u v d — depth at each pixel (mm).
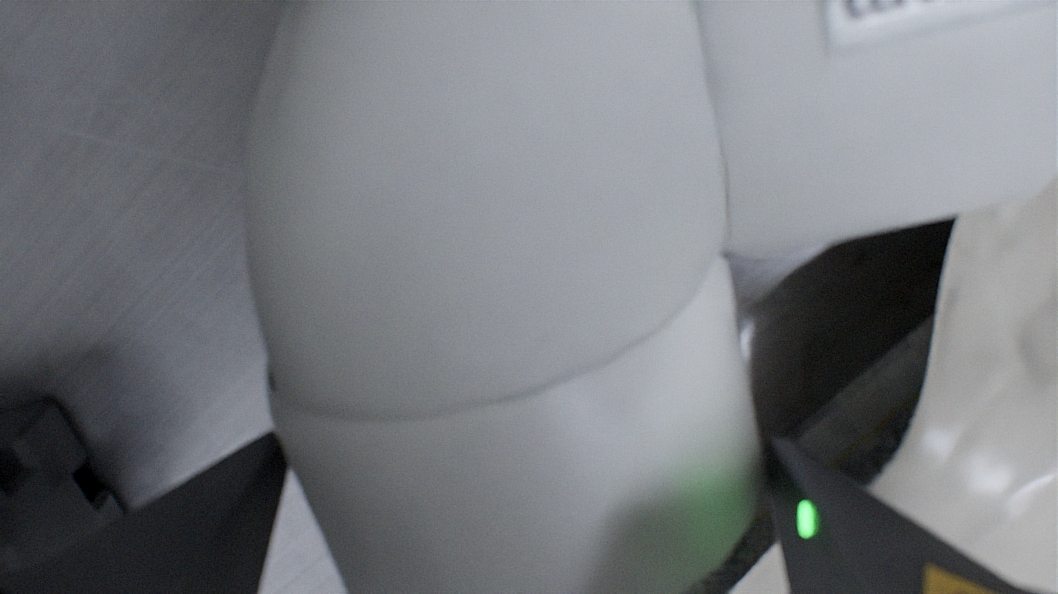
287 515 204
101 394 194
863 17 85
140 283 182
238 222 176
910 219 110
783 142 94
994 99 91
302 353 114
